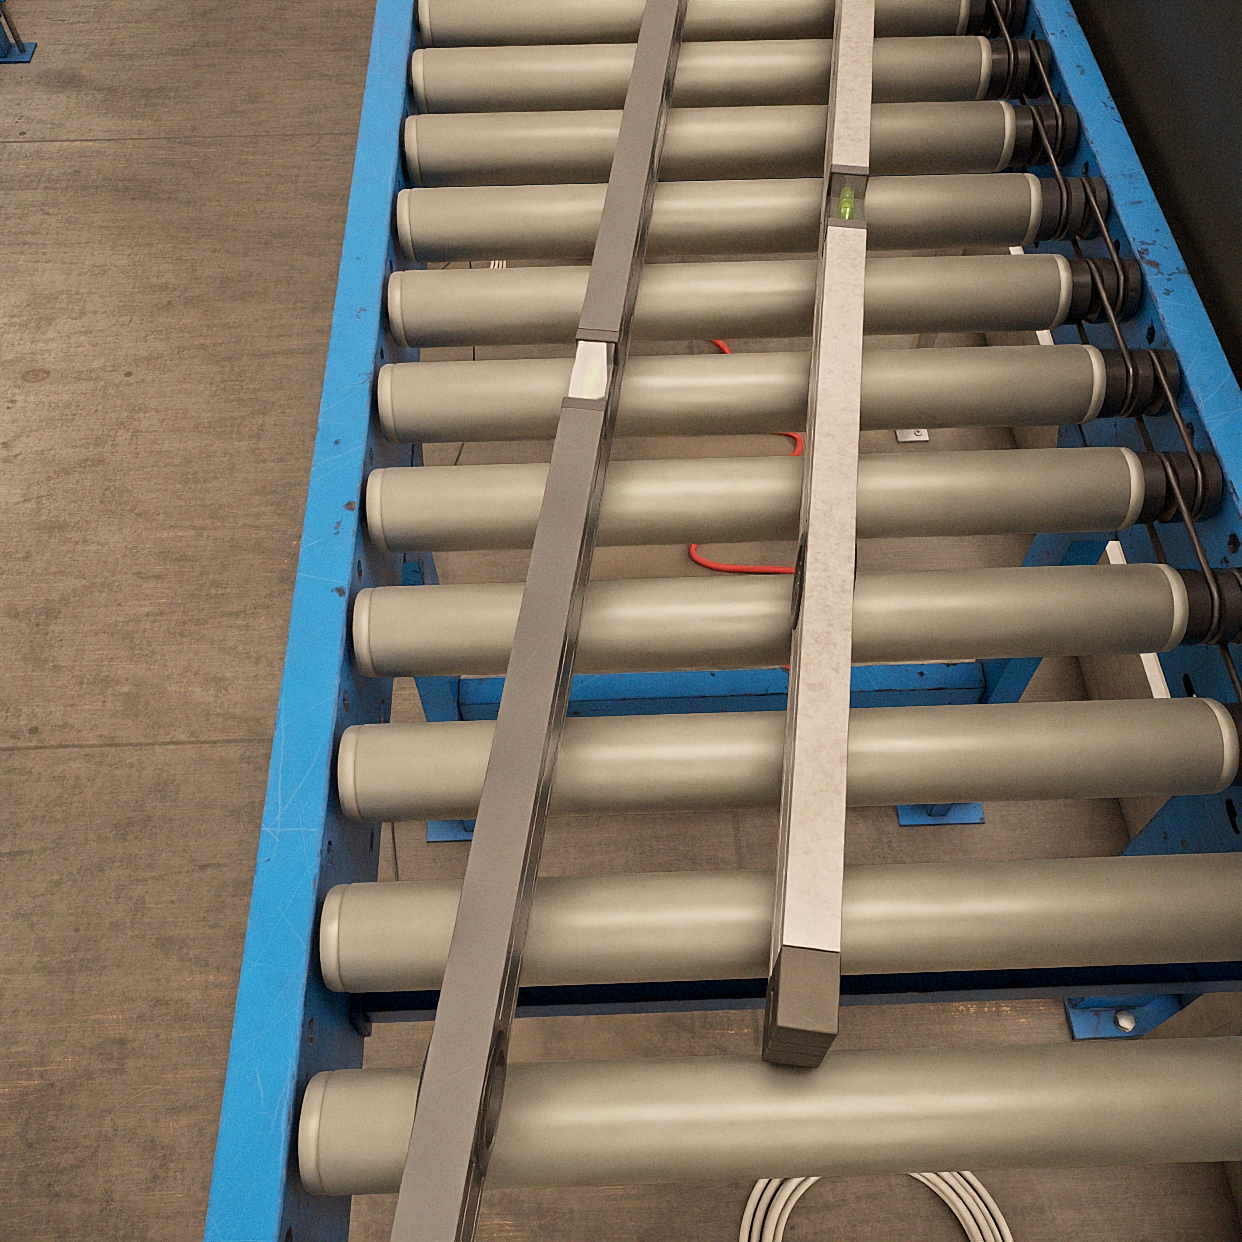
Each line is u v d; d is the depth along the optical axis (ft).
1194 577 2.096
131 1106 3.944
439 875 4.381
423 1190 1.376
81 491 5.386
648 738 1.911
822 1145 1.595
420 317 2.503
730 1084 1.625
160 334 5.939
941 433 5.559
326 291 6.106
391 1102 1.611
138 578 5.121
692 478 2.208
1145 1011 4.076
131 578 5.121
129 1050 4.043
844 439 2.006
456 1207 1.366
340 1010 1.932
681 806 1.929
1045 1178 3.815
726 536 2.245
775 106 2.848
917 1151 1.600
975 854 4.418
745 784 1.902
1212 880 1.778
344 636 2.055
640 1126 1.594
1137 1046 1.675
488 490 2.197
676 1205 3.776
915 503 2.210
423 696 3.554
